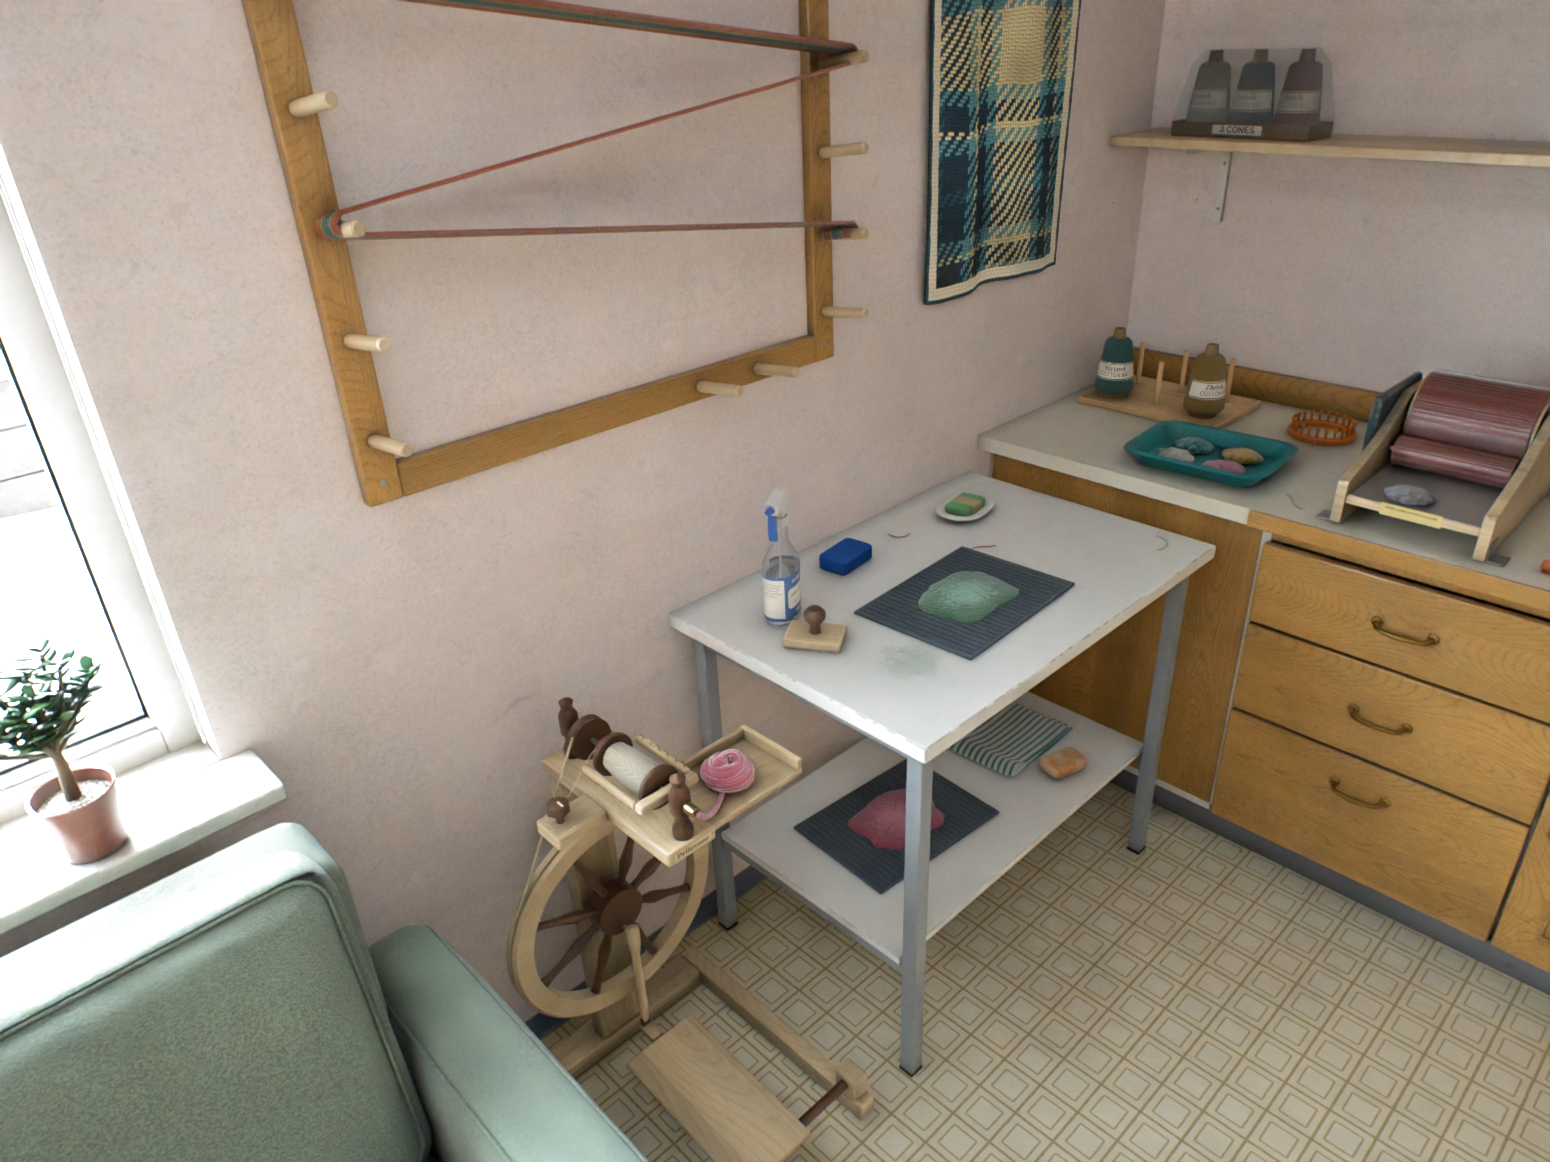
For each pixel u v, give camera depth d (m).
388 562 1.502
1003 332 2.377
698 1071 1.834
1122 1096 1.883
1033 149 2.195
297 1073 1.189
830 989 2.119
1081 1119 1.848
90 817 1.218
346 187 1.301
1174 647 2.161
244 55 1.180
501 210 1.451
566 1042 1.980
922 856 1.689
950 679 1.687
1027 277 2.374
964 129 2.021
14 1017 1.018
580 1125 1.223
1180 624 2.143
